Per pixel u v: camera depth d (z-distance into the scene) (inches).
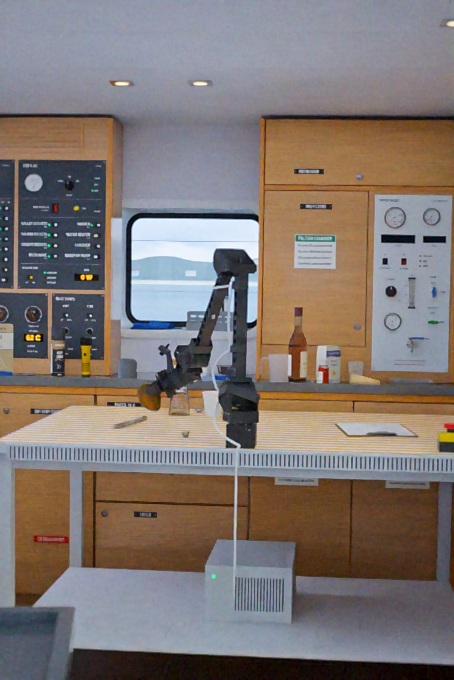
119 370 179.02
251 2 119.59
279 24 128.95
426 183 183.60
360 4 119.55
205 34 134.40
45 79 162.23
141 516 178.08
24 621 52.48
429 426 154.69
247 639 139.12
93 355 189.34
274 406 175.57
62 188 188.35
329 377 180.65
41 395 178.47
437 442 133.15
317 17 125.44
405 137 183.50
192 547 177.73
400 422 158.69
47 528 179.47
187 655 161.63
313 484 175.64
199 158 196.20
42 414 178.61
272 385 174.93
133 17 126.87
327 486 175.52
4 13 125.84
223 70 154.39
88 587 161.50
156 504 177.85
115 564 178.87
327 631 142.81
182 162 196.48
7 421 179.12
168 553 178.09
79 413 163.26
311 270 185.81
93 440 136.11
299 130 184.82
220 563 147.30
